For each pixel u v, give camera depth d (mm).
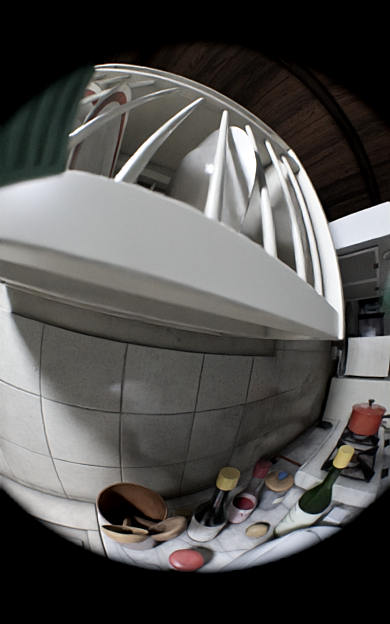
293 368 480
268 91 218
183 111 68
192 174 132
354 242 273
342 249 317
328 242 151
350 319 1642
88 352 211
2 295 139
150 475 212
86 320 223
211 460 287
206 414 298
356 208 689
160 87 75
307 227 136
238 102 336
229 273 52
